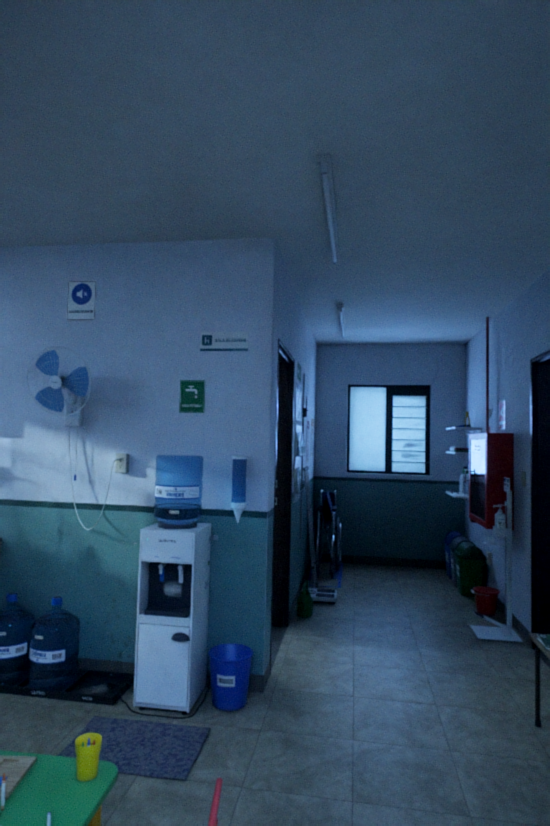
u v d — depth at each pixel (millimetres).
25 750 2480
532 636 2887
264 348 3237
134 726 2695
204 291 3320
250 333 3257
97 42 1693
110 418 3362
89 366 3407
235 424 3236
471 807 2168
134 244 3413
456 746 2606
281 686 3197
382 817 2096
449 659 3668
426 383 6531
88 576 3319
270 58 1743
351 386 6718
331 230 2960
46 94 1957
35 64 1800
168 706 2840
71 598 3327
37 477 3415
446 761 2479
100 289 3430
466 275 3897
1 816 1371
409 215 2906
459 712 2940
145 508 3290
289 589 4304
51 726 2691
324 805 2157
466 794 2248
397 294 4435
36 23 1621
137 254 3405
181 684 2823
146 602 2987
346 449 6630
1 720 2735
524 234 3123
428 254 3490
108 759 2414
